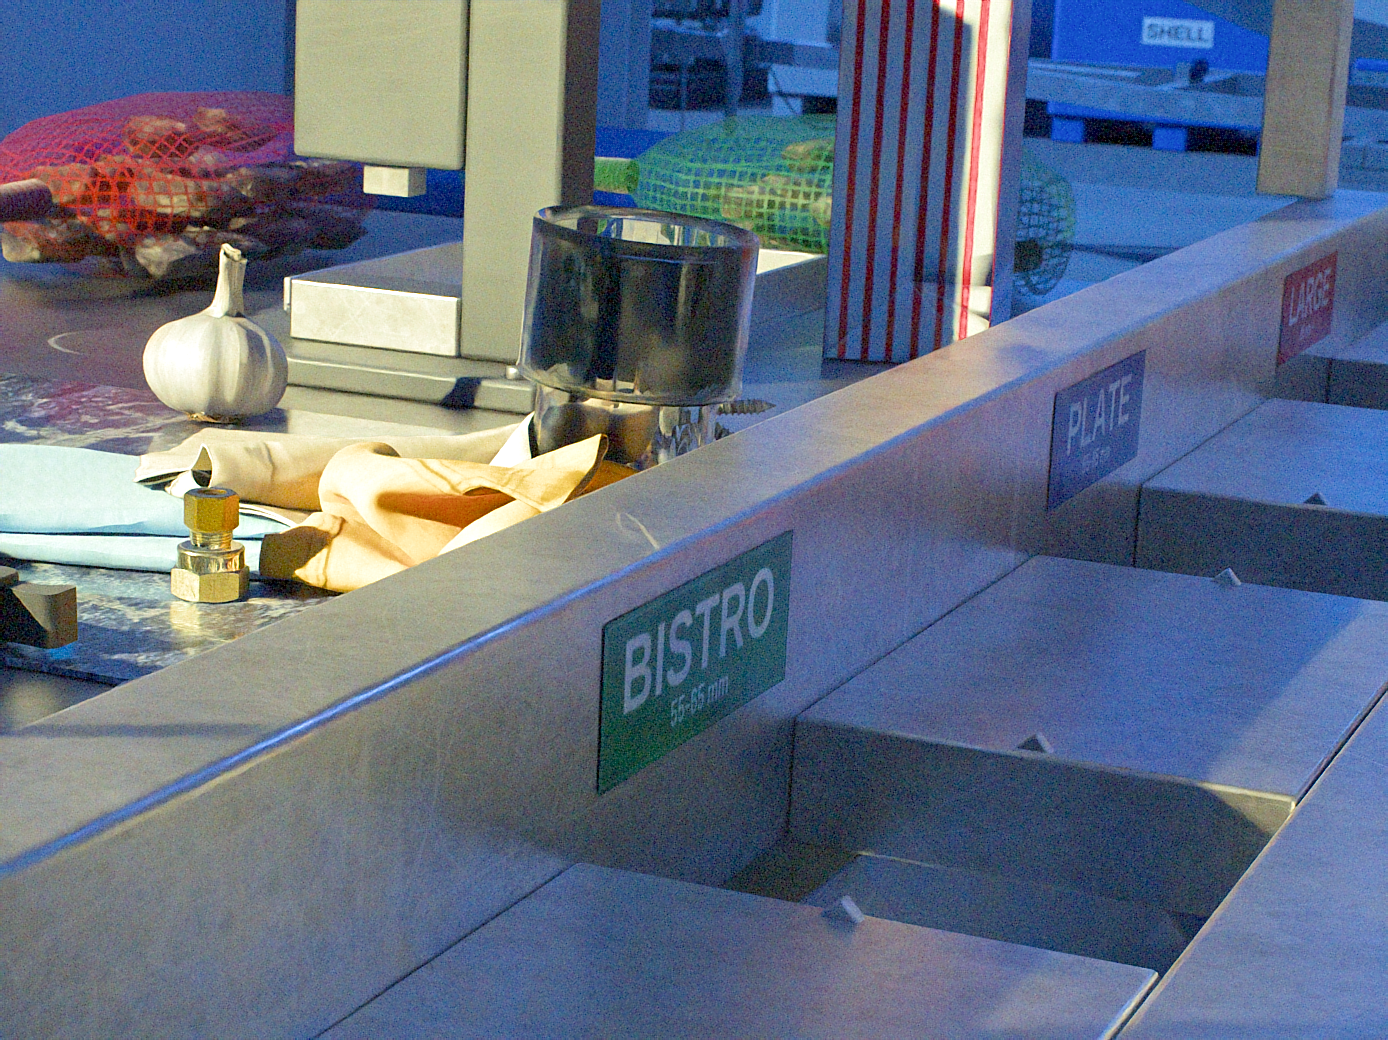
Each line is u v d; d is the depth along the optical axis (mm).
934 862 878
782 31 13326
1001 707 905
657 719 787
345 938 641
